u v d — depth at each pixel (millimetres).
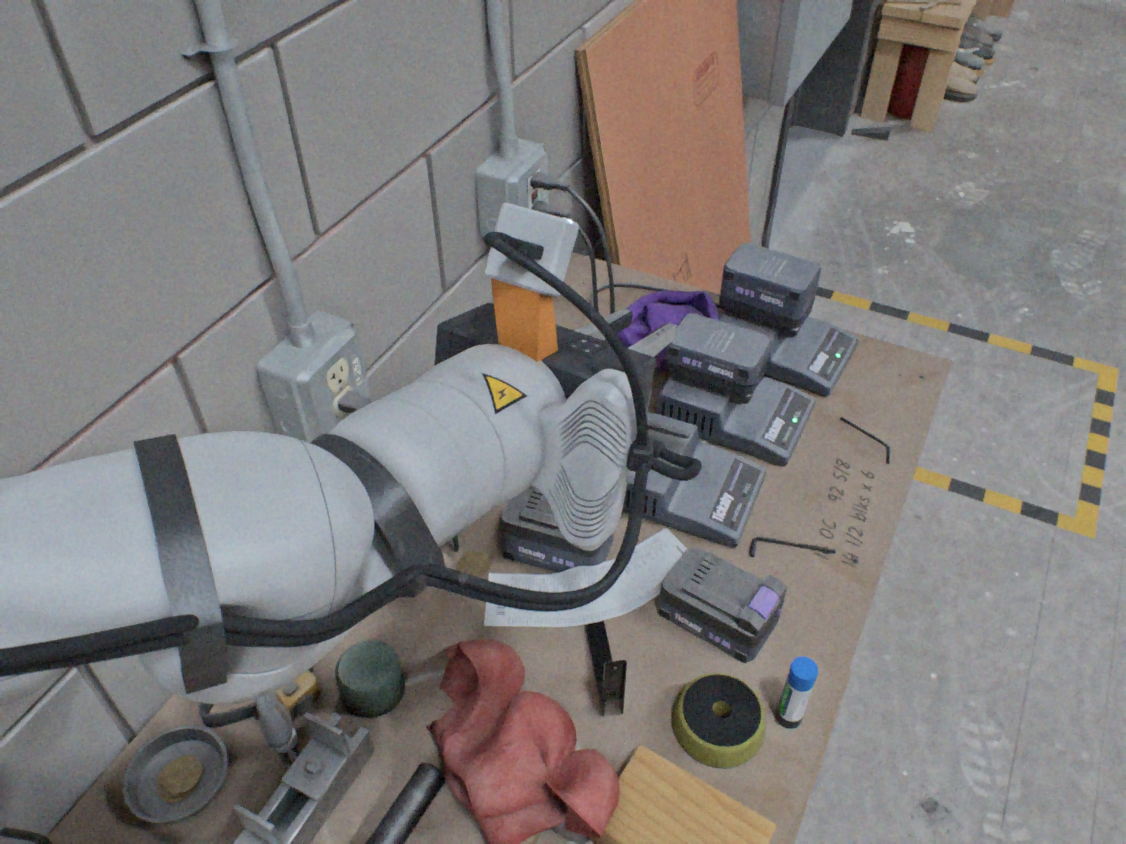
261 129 832
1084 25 4345
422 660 996
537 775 840
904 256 3040
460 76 1095
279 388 932
